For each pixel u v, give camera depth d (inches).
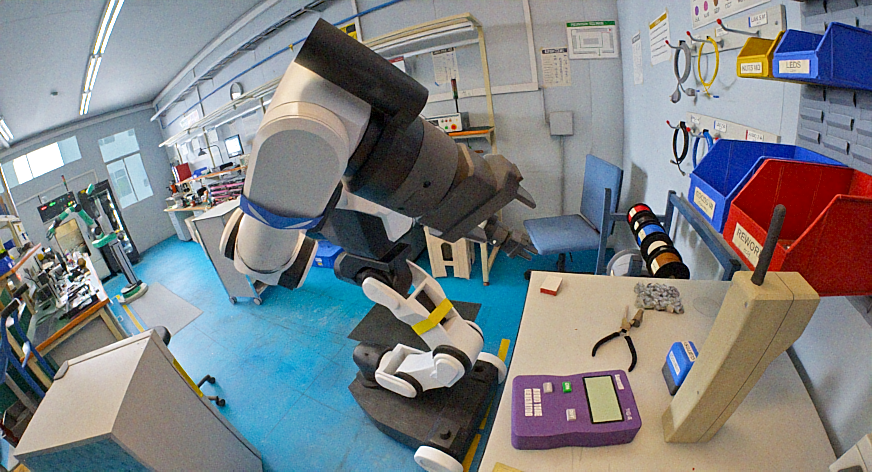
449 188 10.38
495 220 39.59
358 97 7.55
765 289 6.31
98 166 138.94
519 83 80.24
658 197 46.75
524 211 98.20
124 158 158.88
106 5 45.30
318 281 101.19
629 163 69.04
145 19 67.87
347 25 91.00
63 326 34.63
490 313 73.60
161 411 22.99
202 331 79.92
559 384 14.07
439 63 86.55
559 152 84.74
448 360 34.46
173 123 169.18
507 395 15.97
